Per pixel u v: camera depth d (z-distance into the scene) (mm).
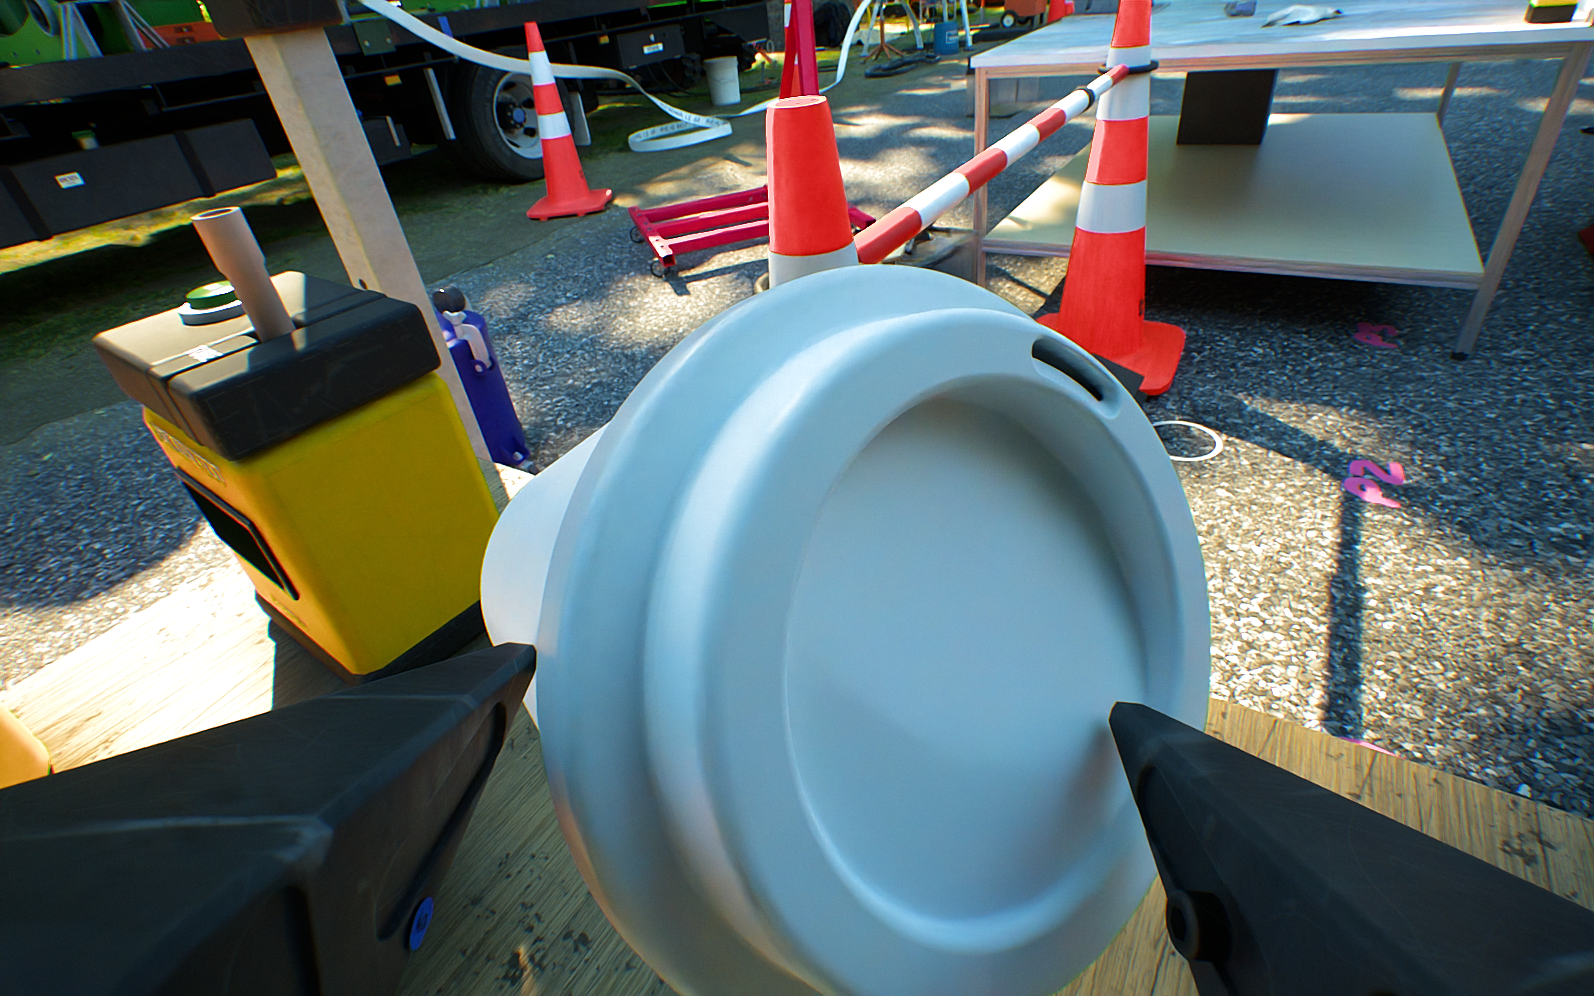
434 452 306
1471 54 1617
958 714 83
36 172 3067
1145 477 98
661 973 73
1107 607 102
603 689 71
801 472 70
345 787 57
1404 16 1890
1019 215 2528
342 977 56
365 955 59
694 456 77
